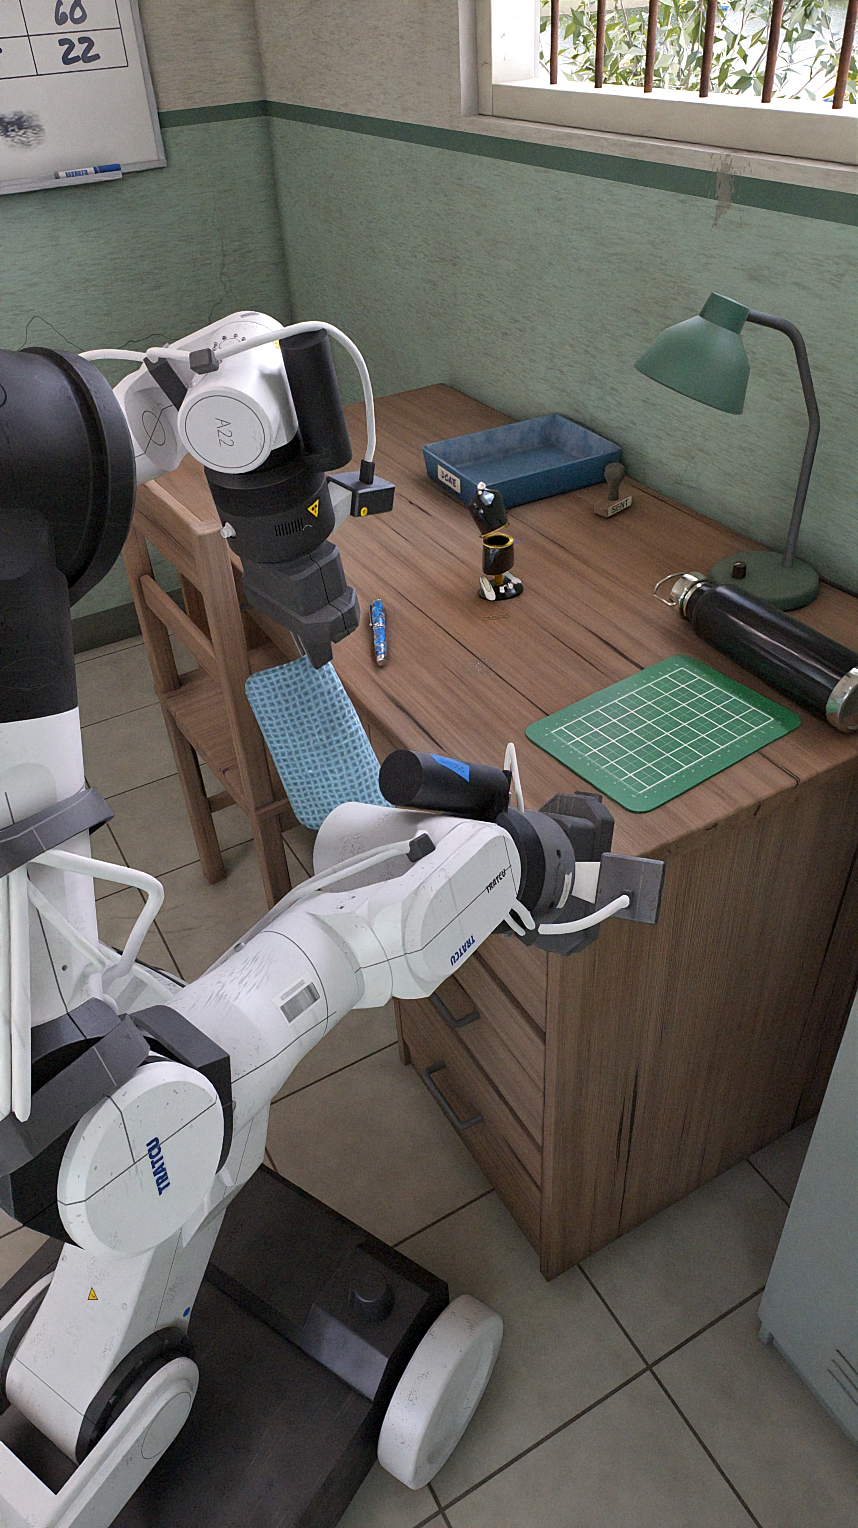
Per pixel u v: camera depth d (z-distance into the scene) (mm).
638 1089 1210
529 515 1494
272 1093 512
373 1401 1116
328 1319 1153
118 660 2704
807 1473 1190
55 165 2142
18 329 2276
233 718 1394
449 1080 1459
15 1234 1472
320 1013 533
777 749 1032
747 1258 1388
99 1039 402
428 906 556
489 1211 1460
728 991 1193
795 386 1260
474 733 1081
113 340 2384
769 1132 1492
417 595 1323
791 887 1137
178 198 2298
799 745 1035
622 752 1037
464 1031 1321
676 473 1505
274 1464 1079
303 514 776
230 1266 1224
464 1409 1233
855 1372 1090
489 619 1264
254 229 2410
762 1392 1259
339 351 2383
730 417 1373
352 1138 1563
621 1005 1087
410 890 556
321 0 1926
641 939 1038
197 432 697
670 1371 1284
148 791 2260
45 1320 1020
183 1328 1077
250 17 2186
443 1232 1440
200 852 1976
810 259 1180
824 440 1250
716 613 1135
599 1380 1280
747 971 1191
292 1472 1072
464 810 658
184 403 683
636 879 683
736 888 1079
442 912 567
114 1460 957
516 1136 1280
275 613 863
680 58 4972
